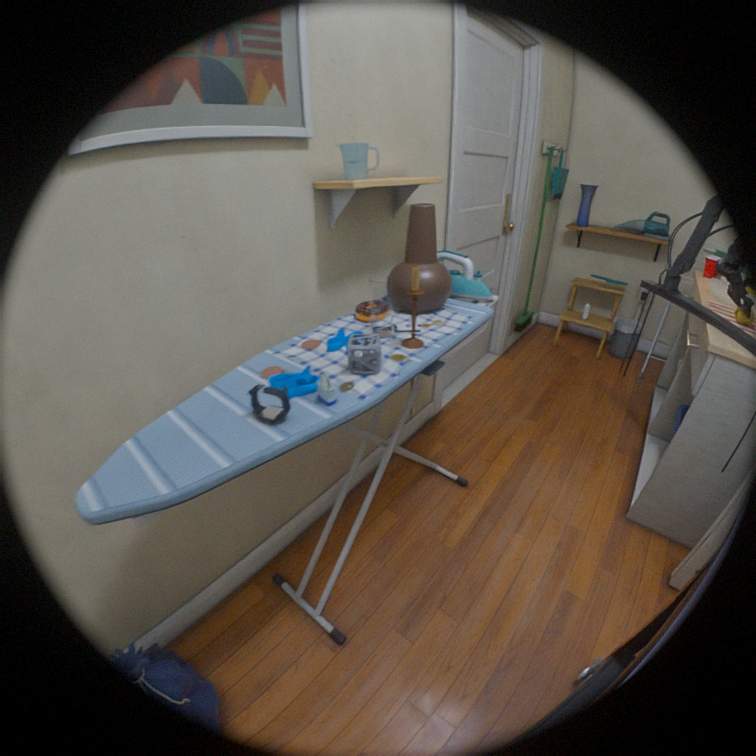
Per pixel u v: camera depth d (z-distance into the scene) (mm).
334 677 932
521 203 2020
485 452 1734
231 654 978
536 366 2449
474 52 1300
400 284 969
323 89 787
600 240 2496
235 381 724
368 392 674
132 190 575
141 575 860
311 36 697
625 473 1564
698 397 996
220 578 1099
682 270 1147
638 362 2469
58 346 566
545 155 2052
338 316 1127
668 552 1192
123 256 607
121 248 599
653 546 1225
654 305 2429
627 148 2083
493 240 2067
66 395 603
